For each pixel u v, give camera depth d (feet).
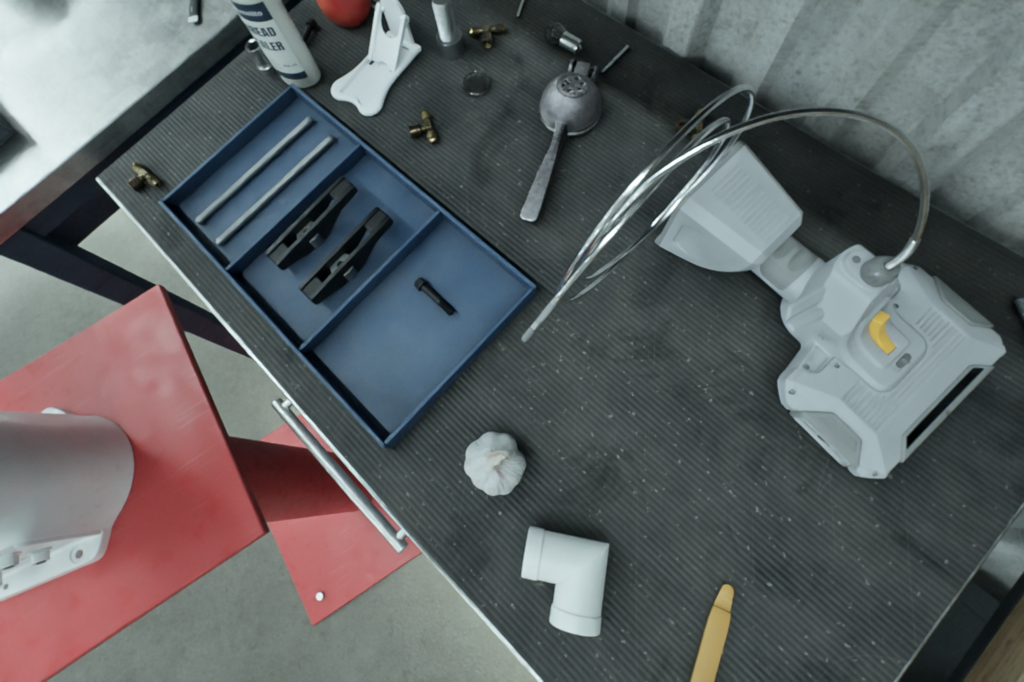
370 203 1.761
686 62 1.789
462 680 3.891
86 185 2.229
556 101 1.666
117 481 1.773
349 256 1.606
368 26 2.024
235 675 4.099
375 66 1.951
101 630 1.683
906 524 1.296
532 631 1.328
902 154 1.520
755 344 1.474
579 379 1.508
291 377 1.622
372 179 1.789
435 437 1.510
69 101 2.102
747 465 1.382
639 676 1.270
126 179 1.945
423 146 1.820
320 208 1.704
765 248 1.289
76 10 2.258
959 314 1.321
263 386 4.808
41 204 2.056
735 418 1.421
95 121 2.053
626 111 1.760
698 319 1.516
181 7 2.187
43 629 1.708
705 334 1.501
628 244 1.614
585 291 1.285
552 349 1.544
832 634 1.247
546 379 1.520
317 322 1.653
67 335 5.242
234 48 2.314
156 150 1.970
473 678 3.886
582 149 1.736
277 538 4.337
